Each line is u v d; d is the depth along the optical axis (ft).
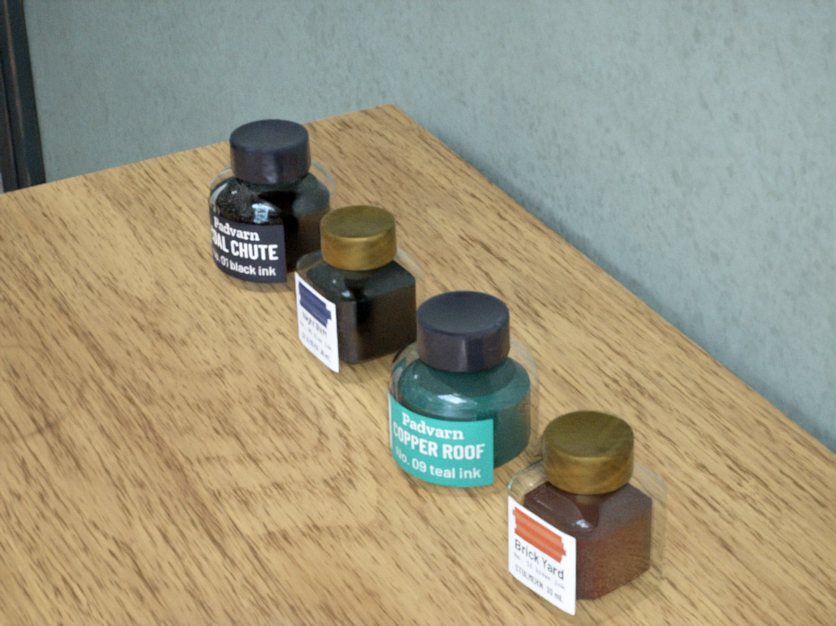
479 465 2.375
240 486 2.437
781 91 2.501
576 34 2.922
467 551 2.313
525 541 2.198
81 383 2.648
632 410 2.556
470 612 2.218
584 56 2.918
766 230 2.608
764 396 2.712
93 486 2.445
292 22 3.894
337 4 3.676
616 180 2.924
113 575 2.293
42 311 2.813
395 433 2.415
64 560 2.320
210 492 2.428
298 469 2.464
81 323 2.782
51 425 2.564
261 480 2.446
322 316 2.601
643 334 2.715
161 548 2.334
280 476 2.453
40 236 3.005
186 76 4.546
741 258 2.678
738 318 2.722
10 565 2.314
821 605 2.212
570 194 3.060
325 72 3.808
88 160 5.464
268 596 2.253
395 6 3.454
